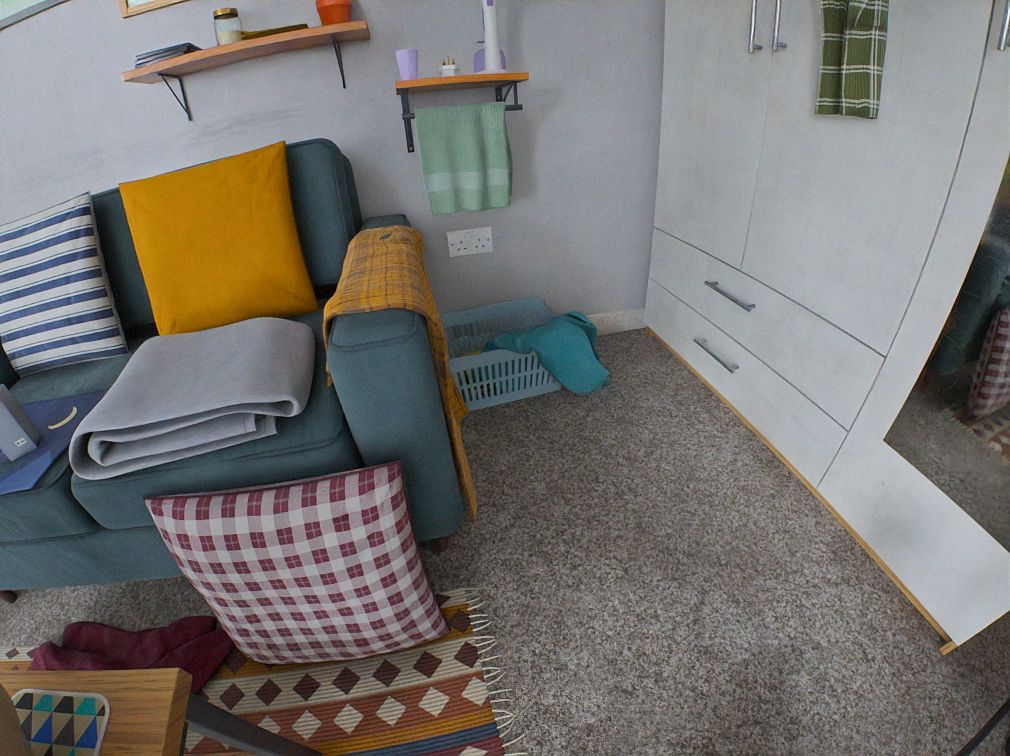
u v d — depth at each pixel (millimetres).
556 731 579
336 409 654
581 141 1252
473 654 701
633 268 1562
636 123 1255
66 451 564
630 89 1187
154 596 764
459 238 1326
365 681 652
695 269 1226
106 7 682
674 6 961
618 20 1057
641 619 739
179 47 726
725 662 644
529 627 745
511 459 1137
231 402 543
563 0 996
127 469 515
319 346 826
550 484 1055
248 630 581
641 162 1335
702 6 864
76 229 715
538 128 1199
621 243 1491
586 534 922
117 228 820
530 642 719
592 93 1172
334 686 640
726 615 721
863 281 681
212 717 338
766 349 993
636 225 1465
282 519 530
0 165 766
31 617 659
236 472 570
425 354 576
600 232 1447
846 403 770
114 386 547
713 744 529
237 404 569
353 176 1066
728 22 807
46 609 686
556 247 1438
